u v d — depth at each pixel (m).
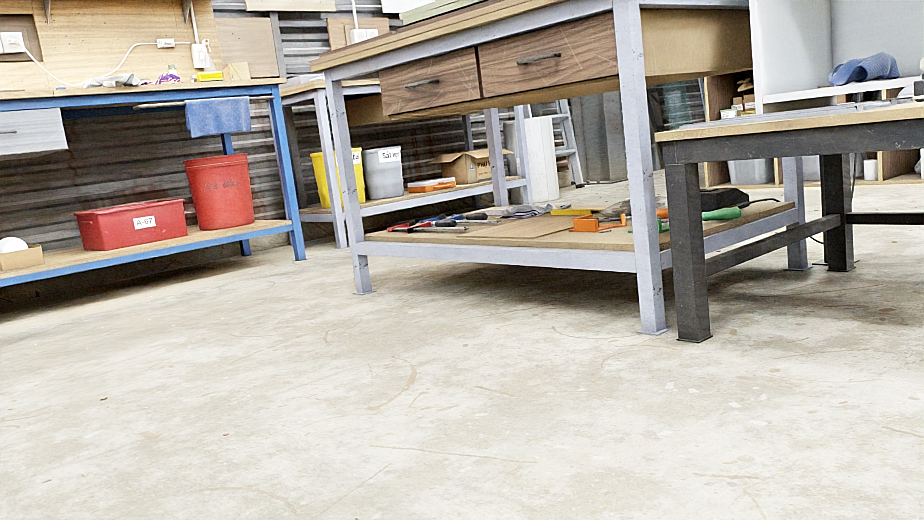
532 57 1.827
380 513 1.056
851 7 1.981
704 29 1.886
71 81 3.572
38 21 3.473
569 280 2.442
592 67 1.750
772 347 1.543
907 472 0.987
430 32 2.066
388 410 1.460
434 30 2.053
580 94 2.419
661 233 1.886
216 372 1.884
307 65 4.526
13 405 1.821
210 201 3.612
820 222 1.999
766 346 1.554
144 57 3.780
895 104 1.422
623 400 1.359
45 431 1.596
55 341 2.510
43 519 1.174
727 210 1.924
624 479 1.064
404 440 1.303
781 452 1.086
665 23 1.781
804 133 1.374
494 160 3.033
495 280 2.595
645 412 1.292
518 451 1.200
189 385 1.800
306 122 4.537
